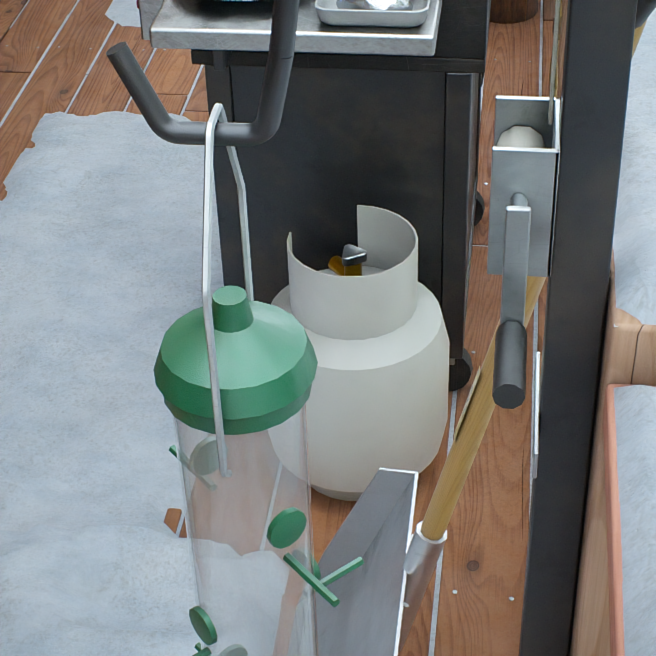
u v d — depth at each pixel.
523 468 2.483
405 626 1.957
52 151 3.353
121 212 3.139
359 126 2.317
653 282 1.202
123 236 3.065
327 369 2.222
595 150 1.152
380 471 2.055
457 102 2.262
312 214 2.430
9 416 2.597
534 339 2.771
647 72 1.592
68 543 2.318
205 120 3.493
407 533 1.959
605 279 1.225
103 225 3.109
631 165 1.446
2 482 2.466
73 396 2.636
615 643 1.007
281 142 2.353
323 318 2.219
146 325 2.810
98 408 2.608
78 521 2.382
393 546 2.006
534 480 1.375
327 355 2.227
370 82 2.267
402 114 2.294
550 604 1.472
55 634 2.156
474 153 2.851
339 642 2.065
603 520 1.327
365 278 2.161
